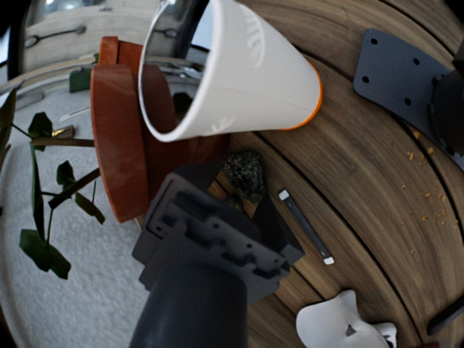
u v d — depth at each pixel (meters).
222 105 0.052
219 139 0.193
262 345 0.175
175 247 0.070
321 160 0.142
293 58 0.064
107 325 0.121
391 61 0.057
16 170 0.125
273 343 0.181
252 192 0.175
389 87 0.069
